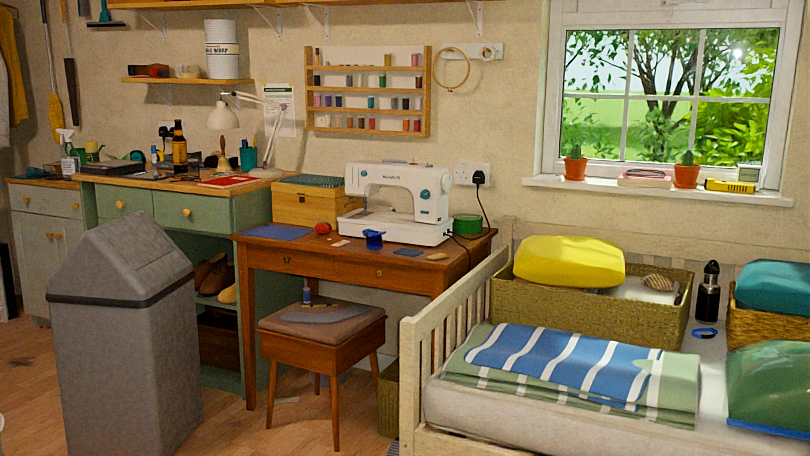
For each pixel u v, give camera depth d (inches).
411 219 99.82
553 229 102.06
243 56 121.27
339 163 117.74
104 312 89.31
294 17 115.18
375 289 120.29
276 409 110.30
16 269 161.79
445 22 104.28
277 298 118.15
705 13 93.38
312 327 97.45
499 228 107.93
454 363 76.32
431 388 75.78
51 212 132.63
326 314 101.33
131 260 89.61
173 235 115.65
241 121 124.58
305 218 107.58
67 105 142.58
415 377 74.99
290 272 100.49
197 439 101.59
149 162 130.05
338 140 116.82
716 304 90.42
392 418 101.08
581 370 72.25
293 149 121.12
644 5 97.05
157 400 92.07
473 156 107.12
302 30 115.08
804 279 79.47
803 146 87.83
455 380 75.26
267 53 119.01
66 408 94.19
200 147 129.97
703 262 94.33
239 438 101.90
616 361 76.03
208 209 106.36
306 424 105.84
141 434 92.94
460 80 105.29
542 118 104.95
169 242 98.80
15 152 152.76
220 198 104.86
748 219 92.45
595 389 69.61
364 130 111.83
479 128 105.70
